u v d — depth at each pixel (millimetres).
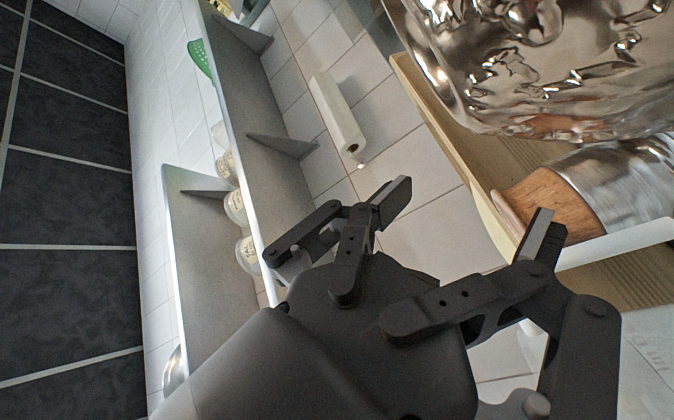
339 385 64
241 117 769
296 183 830
